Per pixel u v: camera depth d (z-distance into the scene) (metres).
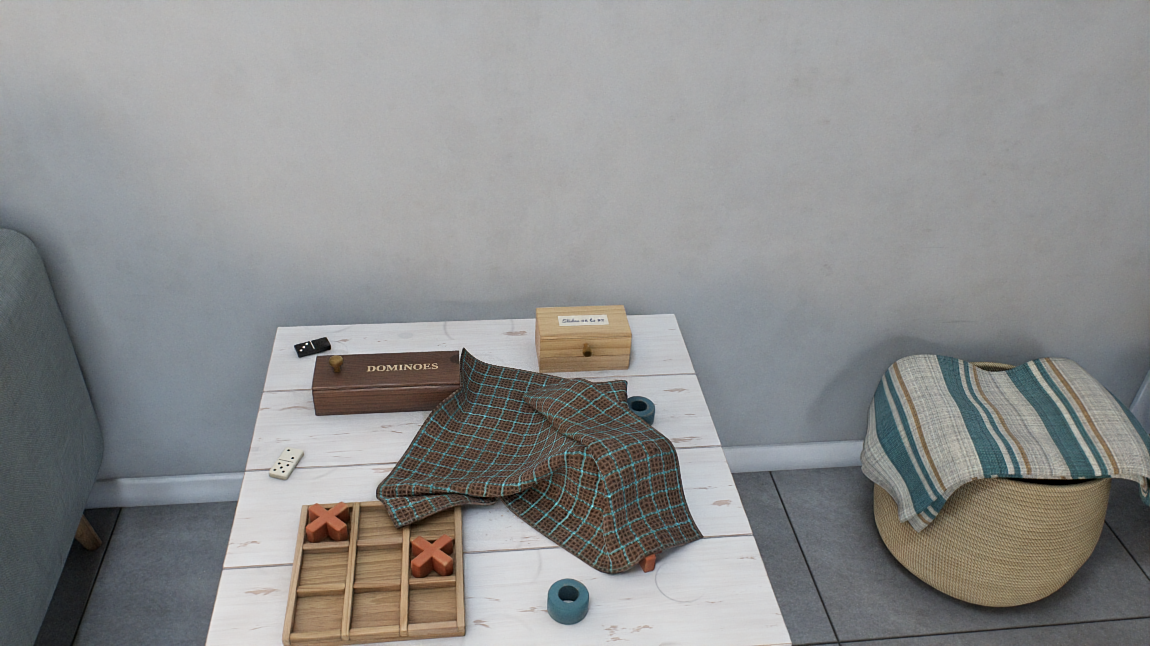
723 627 0.991
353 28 1.243
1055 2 1.344
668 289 1.556
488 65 1.295
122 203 1.347
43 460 1.260
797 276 1.573
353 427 1.214
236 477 1.668
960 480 1.400
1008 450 1.417
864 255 1.565
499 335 1.391
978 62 1.384
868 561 1.654
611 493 1.044
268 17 1.221
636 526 1.058
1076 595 1.615
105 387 1.531
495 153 1.374
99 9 1.190
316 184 1.367
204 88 1.265
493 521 1.096
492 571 1.037
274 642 0.951
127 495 1.659
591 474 1.077
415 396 1.229
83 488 1.393
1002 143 1.471
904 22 1.334
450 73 1.295
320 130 1.320
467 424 1.225
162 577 1.554
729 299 1.584
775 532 1.699
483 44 1.277
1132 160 1.520
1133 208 1.577
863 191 1.491
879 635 1.529
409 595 0.996
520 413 1.248
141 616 1.491
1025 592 1.507
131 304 1.446
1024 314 1.686
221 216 1.378
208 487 1.671
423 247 1.451
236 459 1.656
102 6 1.188
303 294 1.474
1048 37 1.375
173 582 1.547
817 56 1.347
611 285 1.537
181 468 1.652
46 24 1.192
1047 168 1.509
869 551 1.673
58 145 1.286
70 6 1.183
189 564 1.578
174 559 1.585
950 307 1.655
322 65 1.267
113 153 1.302
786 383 1.713
